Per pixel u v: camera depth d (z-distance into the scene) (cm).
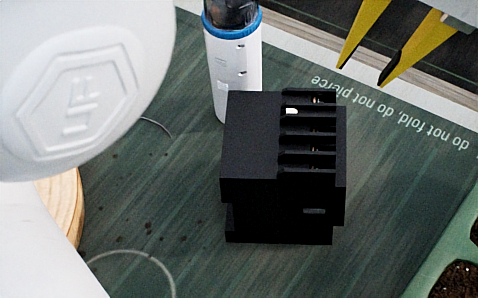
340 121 71.0
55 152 23.7
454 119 80.1
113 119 24.2
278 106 70.7
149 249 73.1
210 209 75.1
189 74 84.1
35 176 24.8
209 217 74.7
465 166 76.5
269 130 69.3
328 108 70.2
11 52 21.3
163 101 82.3
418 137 78.6
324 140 68.1
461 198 74.6
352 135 79.0
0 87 21.7
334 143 68.3
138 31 23.3
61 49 21.8
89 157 25.6
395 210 74.2
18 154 23.2
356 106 81.0
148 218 74.9
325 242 72.3
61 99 22.5
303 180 66.5
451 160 77.0
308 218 70.0
